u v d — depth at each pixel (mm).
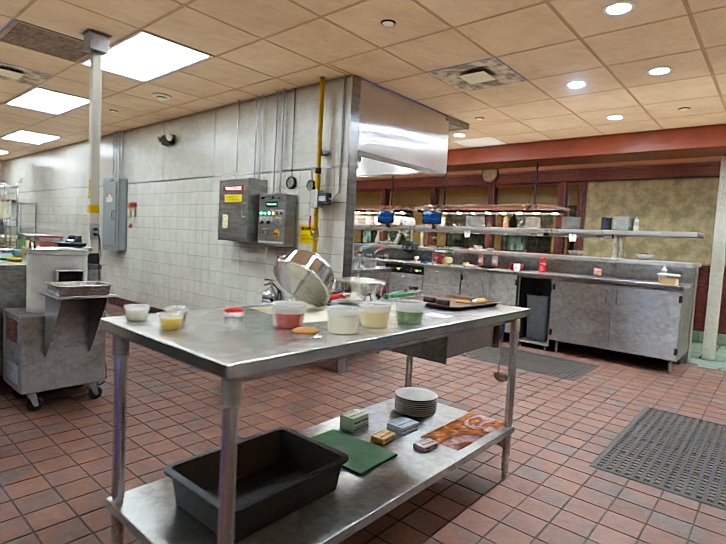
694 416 3683
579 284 5468
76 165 8439
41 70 4520
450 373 4539
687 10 2792
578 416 3546
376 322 1691
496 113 5159
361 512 1651
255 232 4902
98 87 3612
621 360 5474
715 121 5021
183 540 1451
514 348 2474
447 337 2054
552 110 4936
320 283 1918
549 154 6294
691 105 4534
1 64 4421
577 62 3644
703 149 5316
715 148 5237
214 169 5598
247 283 5215
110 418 3051
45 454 2532
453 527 2073
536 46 3395
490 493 2375
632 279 5557
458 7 2896
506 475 2526
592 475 2631
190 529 1507
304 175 4592
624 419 3533
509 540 2002
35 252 3100
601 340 5325
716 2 2684
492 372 4656
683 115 4869
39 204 9805
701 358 5821
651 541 2047
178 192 6149
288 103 4729
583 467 2715
